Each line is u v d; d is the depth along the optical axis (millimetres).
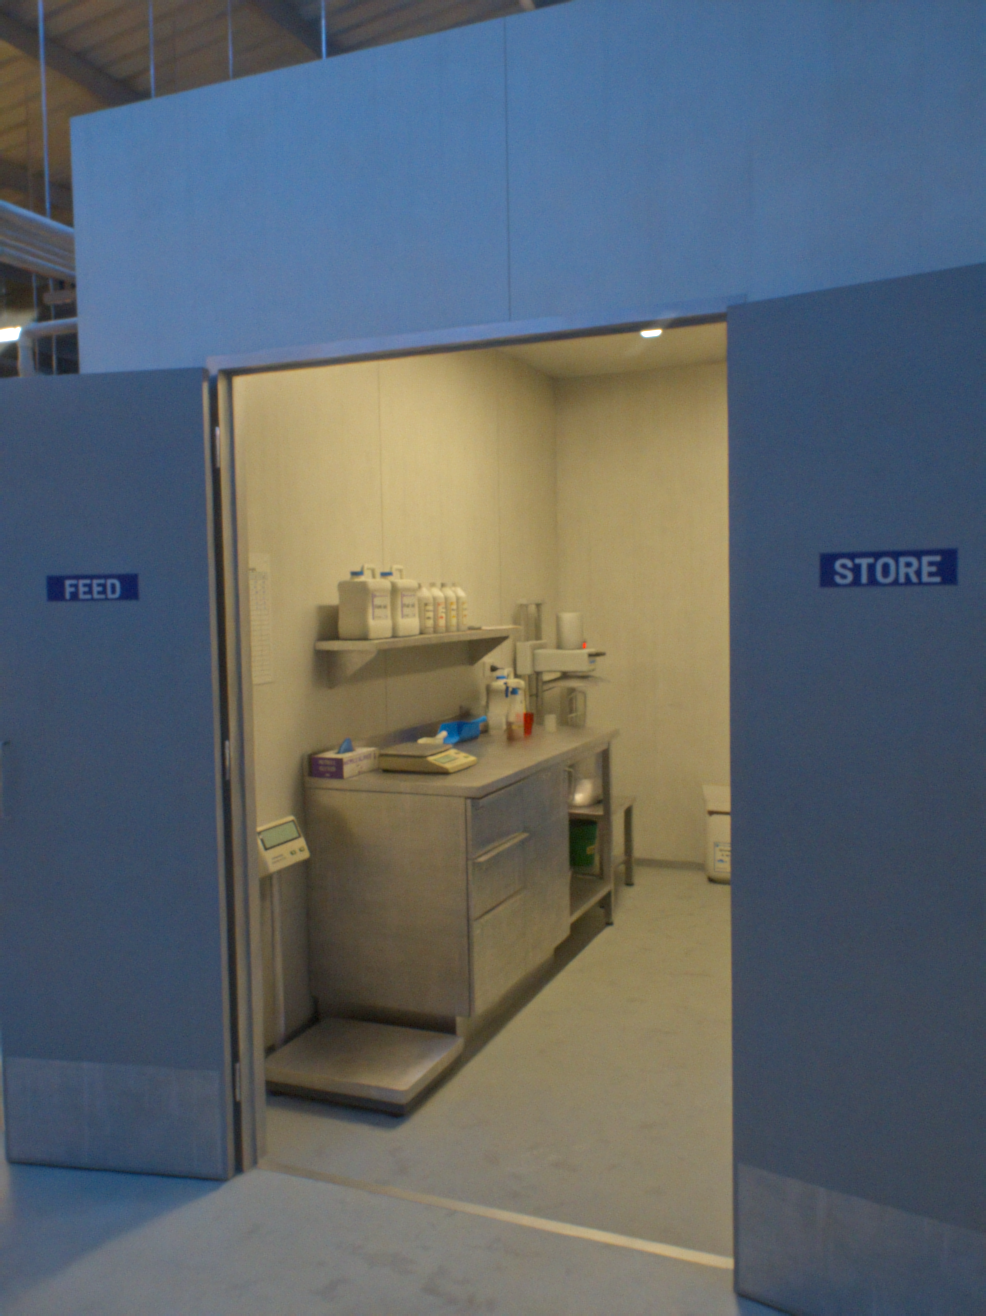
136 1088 2943
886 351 2116
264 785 3656
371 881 3783
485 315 2563
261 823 3642
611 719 6214
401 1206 2788
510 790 3860
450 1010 3697
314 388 3925
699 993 4221
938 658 2094
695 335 5231
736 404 2290
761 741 2301
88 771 2915
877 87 2216
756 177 2315
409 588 4194
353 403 4175
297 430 3826
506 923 3912
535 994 4243
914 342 2086
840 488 2180
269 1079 3396
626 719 6180
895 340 2105
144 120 2893
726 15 2319
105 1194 2870
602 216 2444
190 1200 2834
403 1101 3225
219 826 2871
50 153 7770
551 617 6185
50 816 2943
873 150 2225
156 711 2870
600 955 4683
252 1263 2561
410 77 2599
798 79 2272
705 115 2347
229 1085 2919
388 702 4440
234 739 2919
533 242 2508
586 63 2438
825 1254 2285
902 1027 2171
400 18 6771
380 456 4368
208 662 2836
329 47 6854
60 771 2930
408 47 2597
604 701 6223
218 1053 2895
